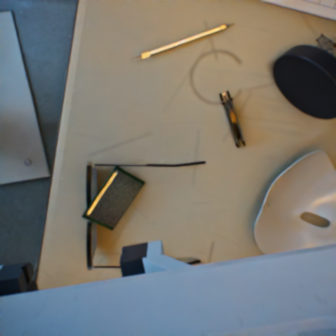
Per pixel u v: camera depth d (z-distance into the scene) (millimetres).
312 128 665
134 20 630
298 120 662
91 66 642
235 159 673
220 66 645
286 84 623
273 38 637
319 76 571
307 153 673
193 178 679
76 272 708
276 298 119
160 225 694
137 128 662
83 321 124
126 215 690
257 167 676
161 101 654
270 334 110
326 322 109
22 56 1372
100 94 651
